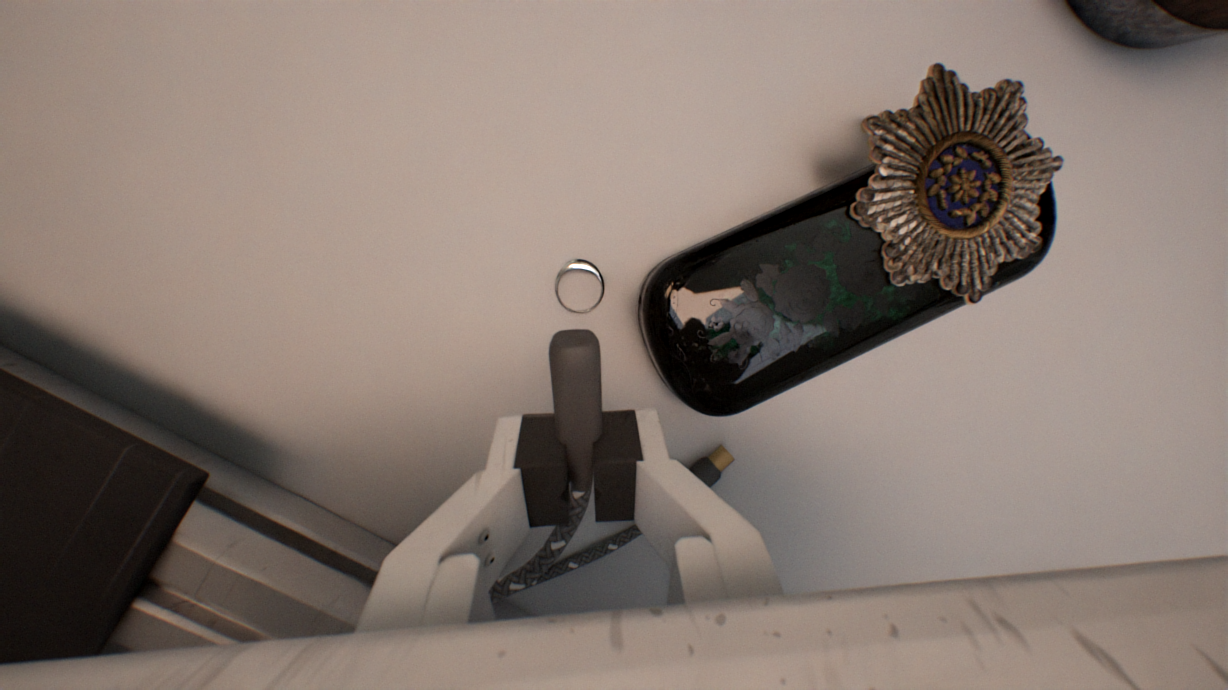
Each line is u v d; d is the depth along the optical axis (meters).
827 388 0.189
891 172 0.141
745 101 0.171
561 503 0.084
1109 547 0.214
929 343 0.191
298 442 0.167
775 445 0.189
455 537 0.064
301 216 0.159
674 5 0.164
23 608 0.120
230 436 0.164
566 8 0.160
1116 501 0.212
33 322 0.153
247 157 0.154
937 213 0.144
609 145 0.167
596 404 0.080
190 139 0.152
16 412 0.114
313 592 0.137
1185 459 0.213
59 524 0.118
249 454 0.166
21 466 0.116
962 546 0.205
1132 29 0.174
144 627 0.130
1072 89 0.185
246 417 0.164
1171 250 0.199
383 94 0.157
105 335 0.156
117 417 0.152
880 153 0.141
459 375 0.171
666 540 0.078
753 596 0.057
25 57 0.144
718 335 0.143
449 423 0.173
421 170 0.161
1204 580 0.053
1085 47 0.184
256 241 0.158
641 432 0.086
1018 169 0.144
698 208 0.174
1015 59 0.181
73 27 0.145
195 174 0.153
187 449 0.157
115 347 0.157
